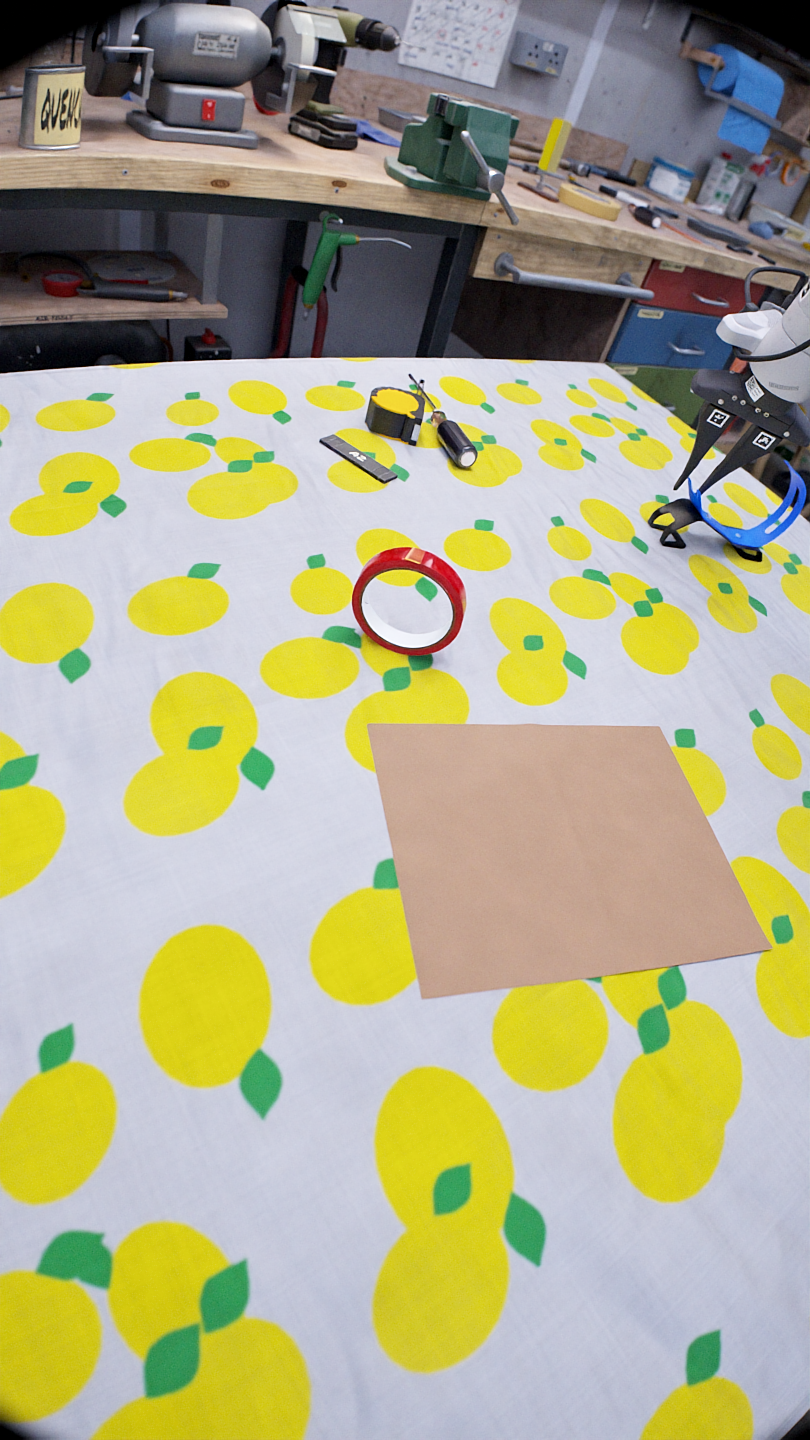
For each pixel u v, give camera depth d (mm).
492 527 762
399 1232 328
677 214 1684
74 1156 312
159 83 829
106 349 1084
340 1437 266
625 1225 354
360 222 1018
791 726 676
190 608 564
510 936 450
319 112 1020
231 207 905
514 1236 339
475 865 477
